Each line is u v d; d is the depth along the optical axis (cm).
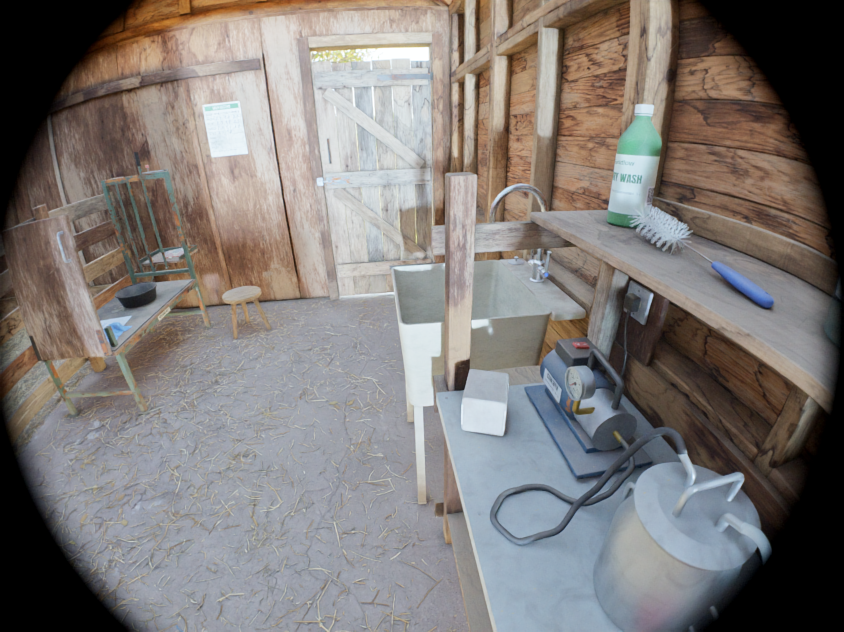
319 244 325.1
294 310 325.2
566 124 133.2
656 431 50.7
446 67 273.2
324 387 224.6
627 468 65.9
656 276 48.8
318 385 226.6
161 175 243.3
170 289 260.3
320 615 111.9
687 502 43.2
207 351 266.4
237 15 244.3
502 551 60.7
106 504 146.1
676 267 52.0
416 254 333.7
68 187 273.8
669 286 46.1
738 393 71.3
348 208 311.1
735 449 61.7
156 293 254.5
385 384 225.4
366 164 297.0
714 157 71.9
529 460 78.6
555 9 112.6
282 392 221.3
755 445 59.4
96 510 142.9
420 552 132.1
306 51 253.1
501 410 81.3
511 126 187.7
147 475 163.3
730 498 42.2
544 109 136.1
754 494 55.5
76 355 177.7
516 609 51.9
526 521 65.6
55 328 170.6
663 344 92.2
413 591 119.2
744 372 69.7
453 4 240.3
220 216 304.1
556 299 124.0
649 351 85.4
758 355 33.4
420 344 114.8
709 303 40.8
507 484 73.3
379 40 255.7
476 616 94.7
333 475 165.5
